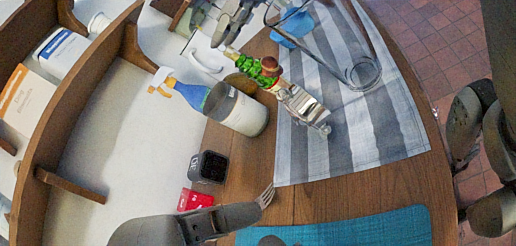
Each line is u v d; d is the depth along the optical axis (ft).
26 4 0.536
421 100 0.508
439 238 0.287
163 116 1.856
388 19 3.893
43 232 0.672
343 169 0.669
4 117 0.518
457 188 1.636
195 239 0.351
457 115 0.806
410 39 3.212
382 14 4.109
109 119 1.458
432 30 2.730
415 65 2.983
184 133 1.954
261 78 0.888
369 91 0.709
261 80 0.899
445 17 2.431
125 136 1.521
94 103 1.391
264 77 0.887
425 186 0.401
